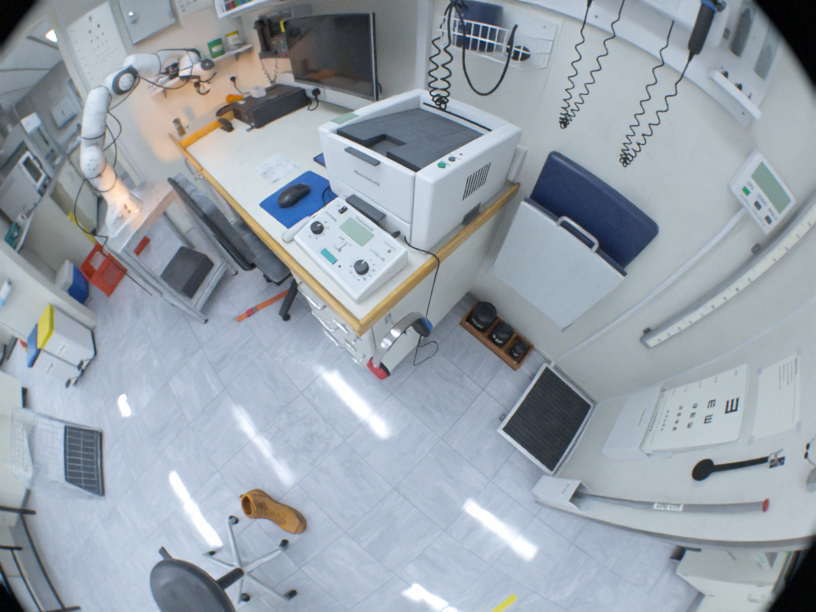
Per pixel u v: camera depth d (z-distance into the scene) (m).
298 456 1.110
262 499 0.945
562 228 0.652
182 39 0.749
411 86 0.775
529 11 0.350
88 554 0.595
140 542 0.783
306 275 0.624
